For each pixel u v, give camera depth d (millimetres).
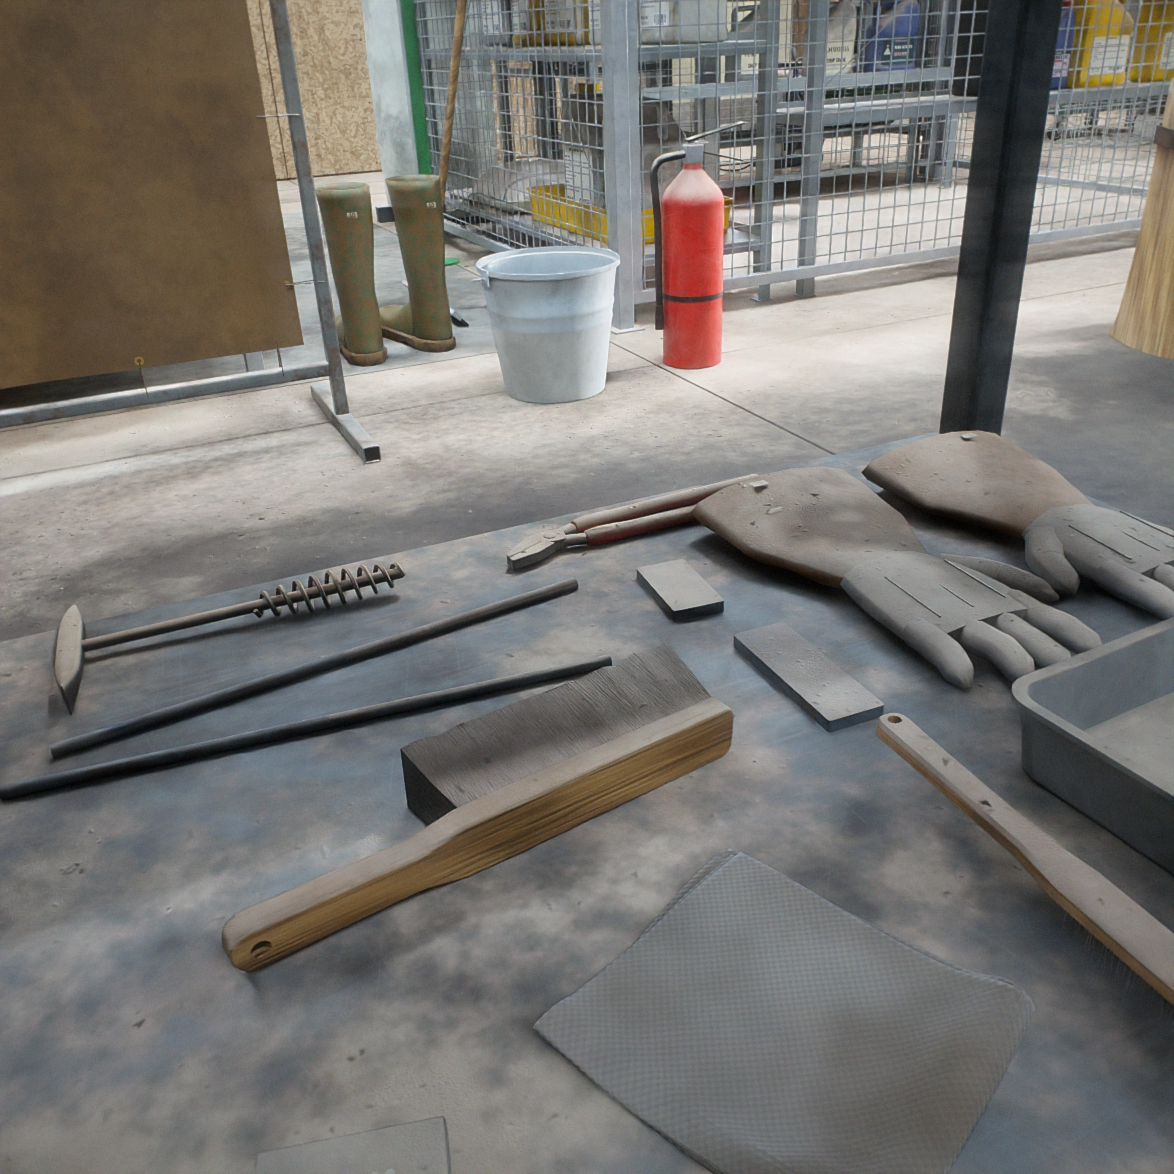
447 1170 442
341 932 579
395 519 1669
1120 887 585
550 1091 487
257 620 895
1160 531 906
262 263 1887
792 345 2462
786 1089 477
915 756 637
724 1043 500
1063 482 1021
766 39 2567
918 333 2510
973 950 550
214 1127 478
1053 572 866
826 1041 498
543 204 3112
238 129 1785
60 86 1659
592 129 2955
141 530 1673
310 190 1863
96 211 1749
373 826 656
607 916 582
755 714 745
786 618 862
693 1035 504
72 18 1632
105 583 1512
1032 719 644
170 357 1888
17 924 594
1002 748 699
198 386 1917
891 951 542
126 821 670
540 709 679
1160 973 490
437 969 554
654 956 545
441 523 1648
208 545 1611
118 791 697
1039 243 3400
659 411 2083
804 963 540
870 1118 462
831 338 2502
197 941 578
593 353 2128
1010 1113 468
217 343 1912
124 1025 530
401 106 3918
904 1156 442
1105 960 527
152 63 1697
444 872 597
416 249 2427
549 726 668
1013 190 1071
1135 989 519
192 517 1711
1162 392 2059
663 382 2250
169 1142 473
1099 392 2074
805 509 963
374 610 902
